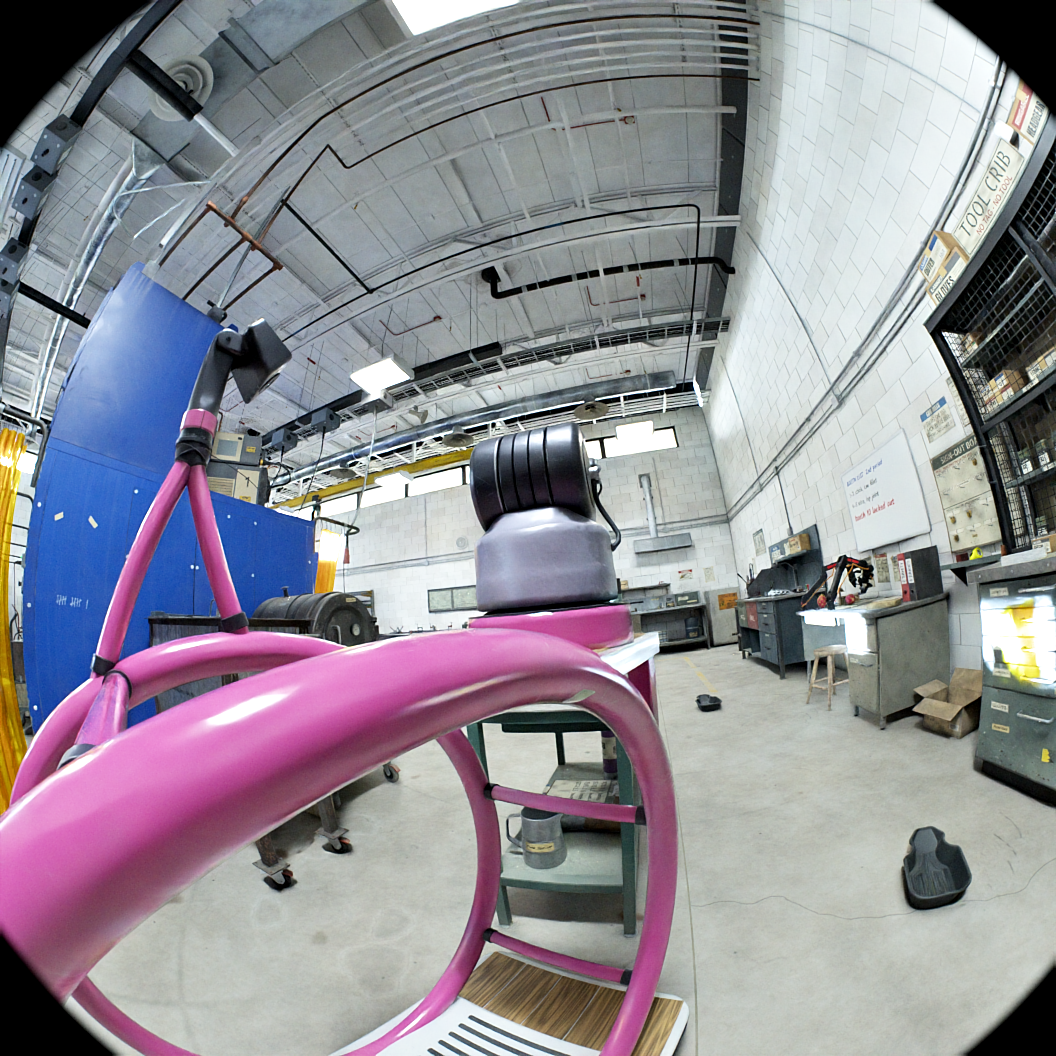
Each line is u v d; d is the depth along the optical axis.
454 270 3.887
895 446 1.909
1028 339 0.509
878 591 2.373
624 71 1.757
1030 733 0.408
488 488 0.391
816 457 3.256
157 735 0.056
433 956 0.625
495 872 0.543
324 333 4.475
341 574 9.839
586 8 0.976
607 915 0.809
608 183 3.376
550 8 0.798
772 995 0.314
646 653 0.389
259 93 1.162
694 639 6.658
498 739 2.902
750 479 5.615
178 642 0.261
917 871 0.447
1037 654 0.462
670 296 5.521
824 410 2.875
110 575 1.057
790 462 3.950
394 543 9.492
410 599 9.097
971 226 0.426
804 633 2.780
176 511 1.503
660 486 7.955
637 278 4.787
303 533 2.546
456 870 1.114
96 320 0.818
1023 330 0.500
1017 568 0.590
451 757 0.567
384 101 1.889
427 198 3.385
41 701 0.518
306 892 0.815
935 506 1.573
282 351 0.392
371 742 0.104
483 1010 0.316
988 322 0.732
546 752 2.515
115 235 1.649
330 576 9.916
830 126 0.975
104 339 0.898
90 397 0.894
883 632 1.602
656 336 5.199
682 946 0.601
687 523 7.678
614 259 4.737
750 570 5.489
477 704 0.154
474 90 1.981
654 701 0.413
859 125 0.747
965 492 1.246
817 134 1.149
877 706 1.548
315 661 0.111
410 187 3.162
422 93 1.529
